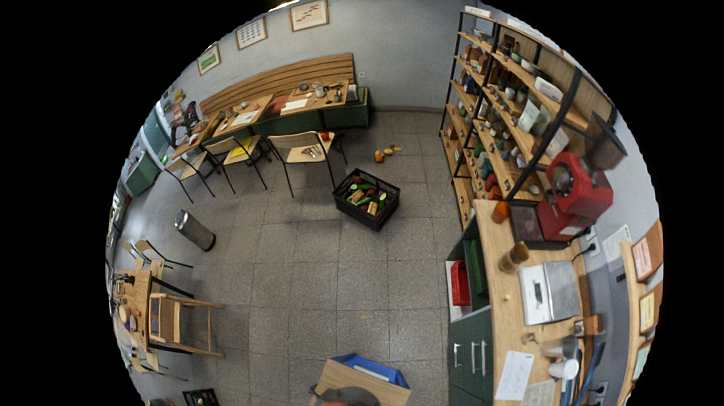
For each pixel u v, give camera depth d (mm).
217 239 2007
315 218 2058
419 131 2474
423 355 1662
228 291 1821
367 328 1735
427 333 1719
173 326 1099
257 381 1558
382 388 862
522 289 867
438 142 2407
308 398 1534
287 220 2057
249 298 1804
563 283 788
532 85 613
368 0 900
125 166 1396
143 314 978
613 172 533
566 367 627
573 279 792
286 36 1274
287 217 2069
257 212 2100
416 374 1612
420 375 1608
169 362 1506
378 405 824
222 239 2006
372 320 1756
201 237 1764
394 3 966
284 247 1964
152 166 2245
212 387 1488
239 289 1830
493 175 1441
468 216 1925
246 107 1729
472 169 1613
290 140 1429
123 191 2062
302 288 1839
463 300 1676
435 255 1932
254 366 1603
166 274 1870
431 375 1606
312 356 1655
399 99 2458
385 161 2288
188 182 2361
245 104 1725
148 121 1397
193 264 1913
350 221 2042
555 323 831
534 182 1187
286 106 1644
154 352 1118
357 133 2460
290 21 1022
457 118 1855
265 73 1731
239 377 1556
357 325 1743
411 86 2246
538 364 774
